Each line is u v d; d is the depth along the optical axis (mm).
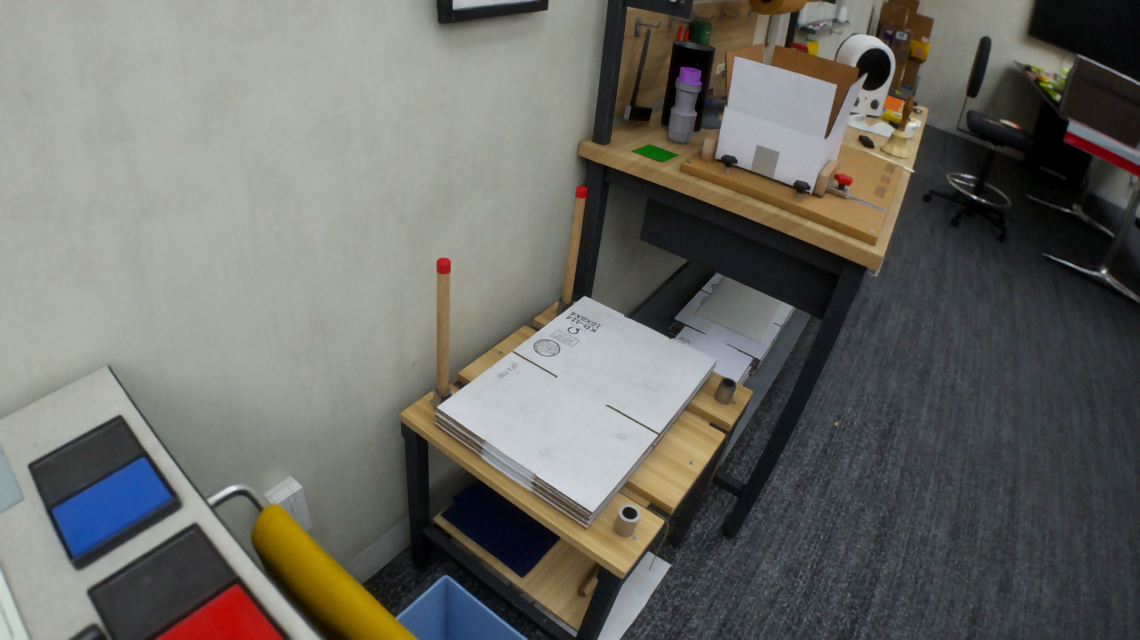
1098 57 3460
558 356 1125
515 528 1205
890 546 1325
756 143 1071
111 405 571
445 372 1012
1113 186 3771
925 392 1827
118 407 570
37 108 482
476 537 1184
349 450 1072
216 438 818
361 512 1186
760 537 1389
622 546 828
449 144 952
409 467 1124
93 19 488
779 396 1832
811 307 1092
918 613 1148
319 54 704
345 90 757
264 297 792
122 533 433
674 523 1439
